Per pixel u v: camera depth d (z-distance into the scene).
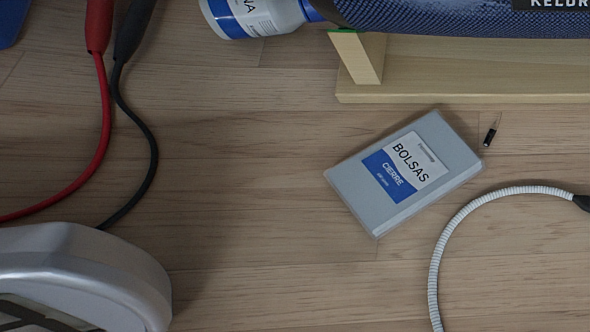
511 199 0.370
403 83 0.396
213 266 0.336
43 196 0.352
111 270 0.270
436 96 0.395
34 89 0.386
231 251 0.341
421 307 0.331
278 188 0.363
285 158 0.374
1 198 0.351
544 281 0.344
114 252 0.278
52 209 0.349
